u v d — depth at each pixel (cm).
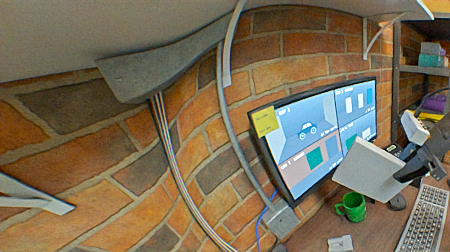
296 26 27.6
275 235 35.6
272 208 33.6
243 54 18.7
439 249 42.8
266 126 24.3
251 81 23.6
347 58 49.3
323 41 37.6
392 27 67.6
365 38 52.8
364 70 60.3
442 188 67.5
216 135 18.4
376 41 60.5
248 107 25.0
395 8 37.4
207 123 15.3
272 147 26.8
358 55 53.8
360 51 53.9
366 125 58.9
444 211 54.9
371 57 61.5
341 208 57.3
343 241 43.0
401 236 47.8
